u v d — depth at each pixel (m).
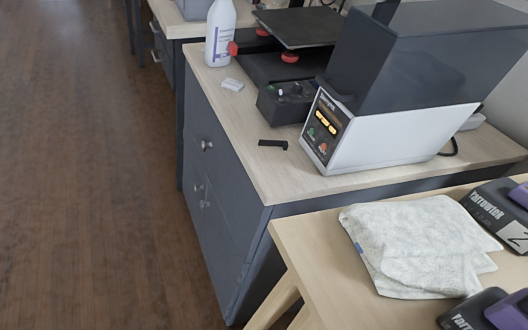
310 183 0.548
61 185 1.548
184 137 1.177
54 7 3.196
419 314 0.355
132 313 1.132
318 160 0.560
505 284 0.381
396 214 0.402
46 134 1.814
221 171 0.781
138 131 1.845
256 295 0.915
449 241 0.381
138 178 1.587
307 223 0.439
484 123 0.675
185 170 1.275
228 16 0.735
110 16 3.053
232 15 0.738
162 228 1.383
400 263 0.372
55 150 1.722
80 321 1.110
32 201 1.476
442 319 0.337
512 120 0.641
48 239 1.337
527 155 0.613
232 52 0.749
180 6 0.962
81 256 1.284
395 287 0.367
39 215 1.422
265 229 0.617
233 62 0.848
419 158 0.570
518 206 0.405
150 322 1.111
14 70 2.313
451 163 0.588
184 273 1.240
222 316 1.129
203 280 1.221
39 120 1.904
